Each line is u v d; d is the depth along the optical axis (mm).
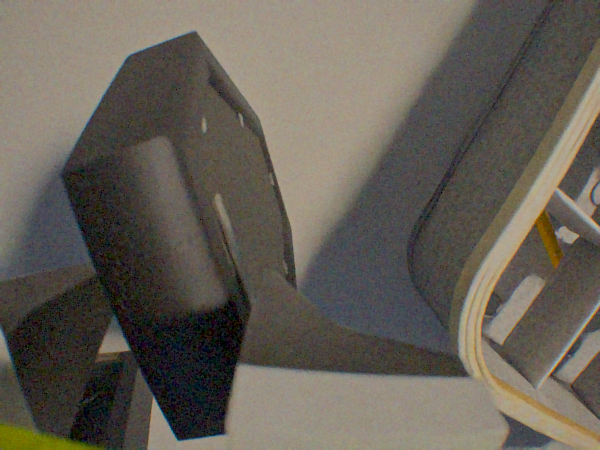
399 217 292
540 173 170
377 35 260
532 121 206
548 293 267
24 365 63
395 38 260
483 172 234
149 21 259
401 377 58
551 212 258
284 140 279
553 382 299
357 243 298
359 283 306
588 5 196
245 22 259
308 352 65
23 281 79
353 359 64
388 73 266
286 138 279
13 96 271
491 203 211
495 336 312
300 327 75
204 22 259
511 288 301
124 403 251
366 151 280
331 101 272
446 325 235
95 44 262
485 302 187
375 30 259
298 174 285
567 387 297
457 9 253
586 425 239
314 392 54
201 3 256
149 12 257
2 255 306
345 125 276
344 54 264
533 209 174
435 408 52
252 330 71
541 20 245
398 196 288
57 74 268
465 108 271
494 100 261
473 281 184
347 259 301
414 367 63
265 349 65
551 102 195
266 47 263
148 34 261
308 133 278
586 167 275
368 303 310
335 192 288
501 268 182
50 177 288
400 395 54
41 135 280
